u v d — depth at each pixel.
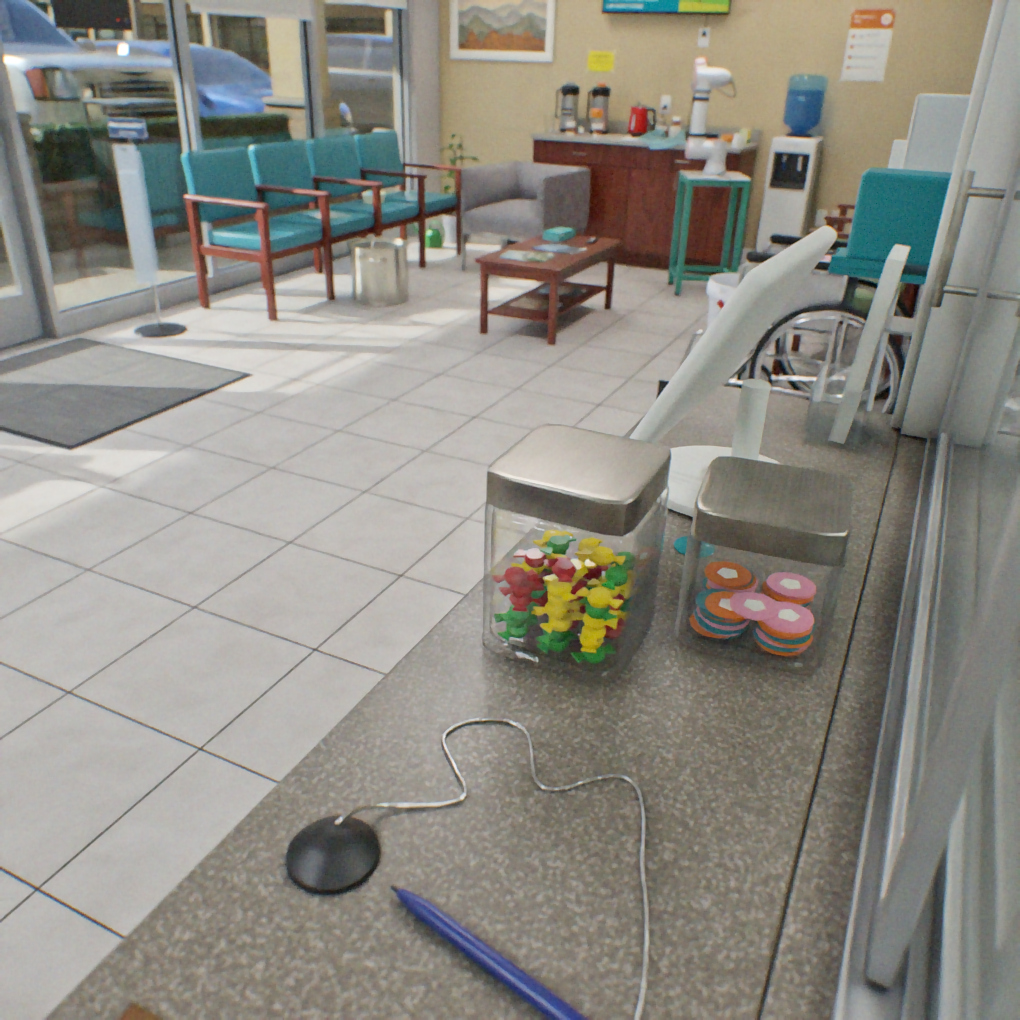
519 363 4.600
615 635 0.663
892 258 0.936
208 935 0.444
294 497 3.155
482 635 0.679
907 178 1.206
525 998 0.413
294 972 0.427
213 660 2.306
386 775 0.545
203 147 7.901
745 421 0.870
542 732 0.584
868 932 0.451
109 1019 0.404
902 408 1.072
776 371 4.429
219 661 2.303
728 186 5.676
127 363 4.408
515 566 0.671
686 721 0.597
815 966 0.438
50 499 3.090
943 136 1.456
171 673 2.253
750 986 0.427
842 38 6.048
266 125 8.529
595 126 6.506
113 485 3.201
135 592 2.581
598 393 4.222
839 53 6.091
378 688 0.619
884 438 1.062
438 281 6.199
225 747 2.021
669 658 0.660
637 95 6.788
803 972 0.435
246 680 2.237
